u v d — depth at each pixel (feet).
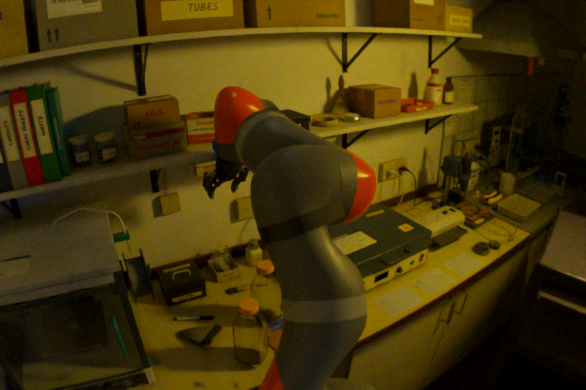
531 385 4.314
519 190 5.818
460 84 5.990
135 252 4.452
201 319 3.889
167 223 4.514
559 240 3.648
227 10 3.292
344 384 1.728
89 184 3.974
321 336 1.644
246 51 4.257
